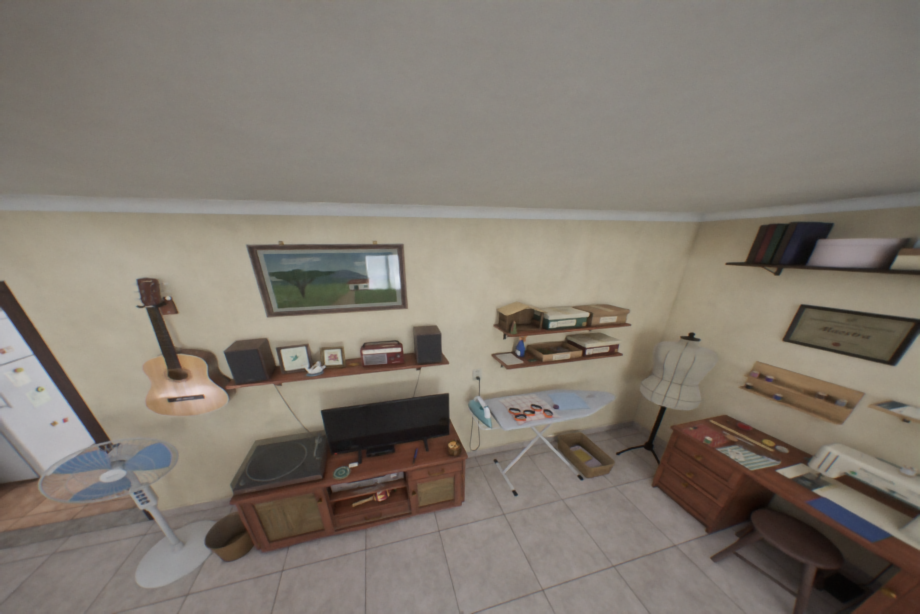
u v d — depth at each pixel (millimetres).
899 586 1066
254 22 259
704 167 765
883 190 1126
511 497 1988
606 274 1971
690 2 241
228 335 1513
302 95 385
